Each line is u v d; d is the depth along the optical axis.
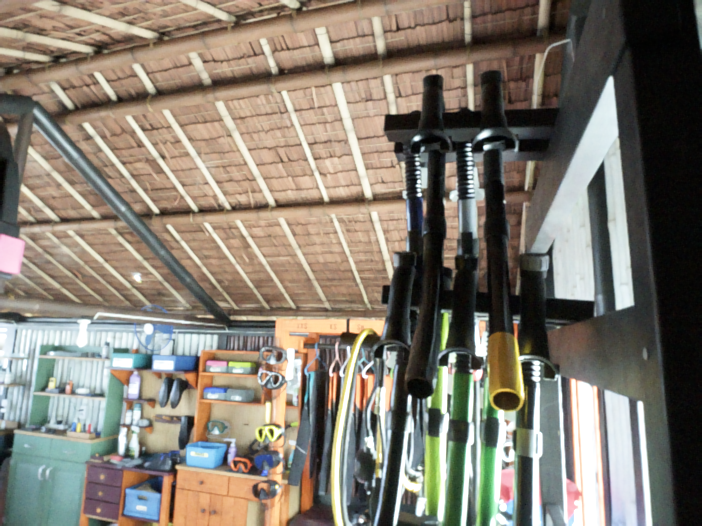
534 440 0.498
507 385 0.373
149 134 2.655
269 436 2.941
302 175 2.745
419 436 2.887
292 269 3.599
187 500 3.511
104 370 4.487
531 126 0.544
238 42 1.817
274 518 2.919
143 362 4.087
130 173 2.974
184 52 1.885
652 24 0.263
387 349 0.962
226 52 2.155
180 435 3.878
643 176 0.258
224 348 4.120
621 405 1.333
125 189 3.120
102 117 2.467
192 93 2.274
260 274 3.730
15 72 2.143
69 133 2.757
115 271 4.060
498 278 0.493
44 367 4.533
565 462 2.496
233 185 2.904
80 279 4.237
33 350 4.811
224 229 3.306
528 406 0.509
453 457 0.513
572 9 1.592
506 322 0.448
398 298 0.522
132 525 3.763
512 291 3.370
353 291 3.722
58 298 4.776
